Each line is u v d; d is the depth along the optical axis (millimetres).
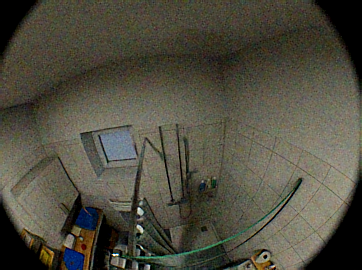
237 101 813
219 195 1280
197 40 534
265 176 550
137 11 224
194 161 1111
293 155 343
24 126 380
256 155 652
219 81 922
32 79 222
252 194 662
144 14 252
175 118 950
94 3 104
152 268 681
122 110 843
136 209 292
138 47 552
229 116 968
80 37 236
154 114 906
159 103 887
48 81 416
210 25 354
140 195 1132
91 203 1065
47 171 532
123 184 1045
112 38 362
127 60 729
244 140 784
